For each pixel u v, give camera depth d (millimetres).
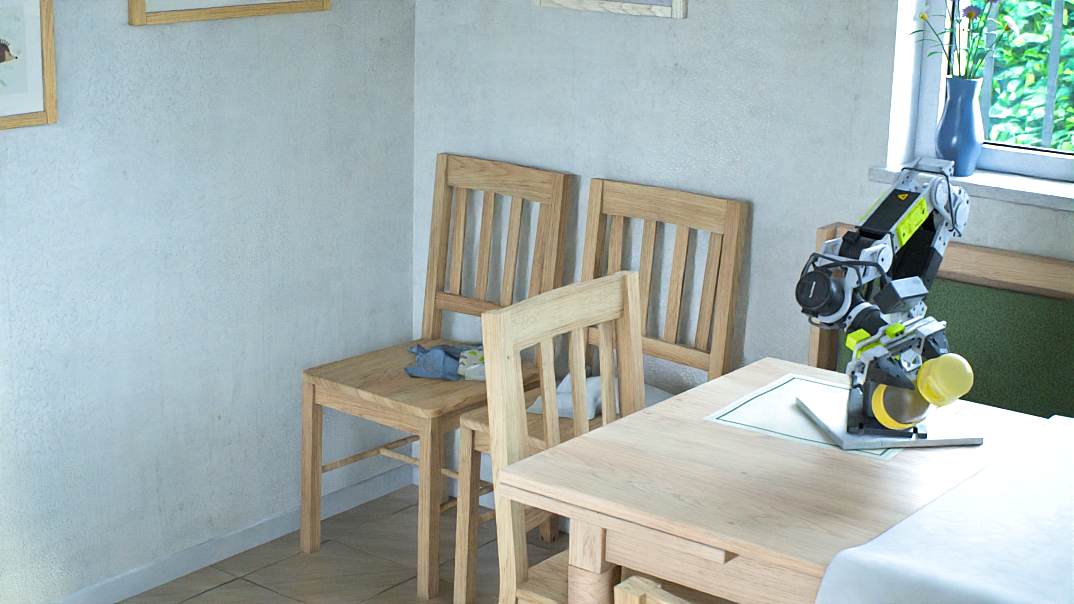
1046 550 2312
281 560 4082
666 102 3886
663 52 3867
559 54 4046
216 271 3911
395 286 4417
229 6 3769
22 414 3543
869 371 2533
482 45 4184
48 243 3522
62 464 3649
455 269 4268
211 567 4024
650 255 3916
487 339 2808
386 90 4262
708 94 3814
